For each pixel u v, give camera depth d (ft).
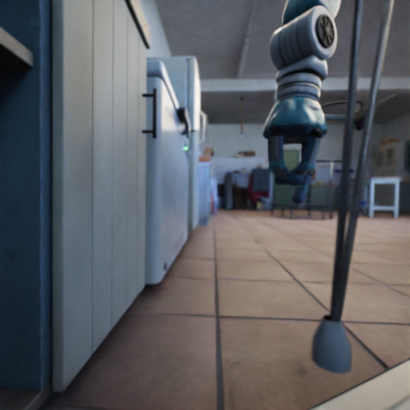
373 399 0.951
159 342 2.063
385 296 3.118
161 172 3.045
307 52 1.104
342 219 0.616
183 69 6.582
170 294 3.090
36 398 1.137
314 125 1.070
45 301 1.188
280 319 2.492
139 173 2.445
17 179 1.152
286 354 1.925
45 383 1.197
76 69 1.304
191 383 1.611
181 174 4.944
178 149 4.469
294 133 1.108
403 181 23.261
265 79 17.697
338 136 27.958
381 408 0.910
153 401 1.465
